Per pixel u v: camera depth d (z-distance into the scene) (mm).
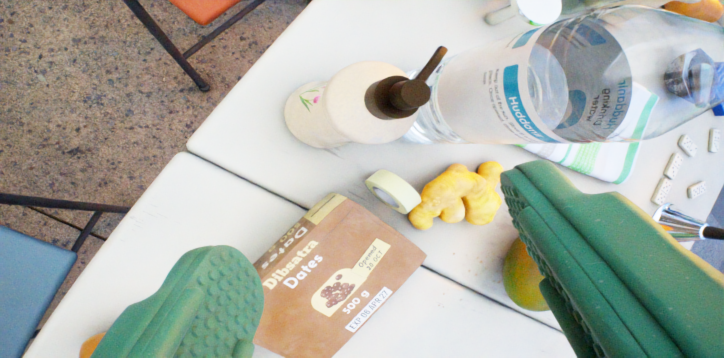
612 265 50
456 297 467
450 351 475
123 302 335
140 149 981
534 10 366
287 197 381
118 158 965
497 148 461
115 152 961
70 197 934
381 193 397
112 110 946
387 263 372
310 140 349
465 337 480
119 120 955
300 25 362
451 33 420
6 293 521
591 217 61
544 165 83
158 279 344
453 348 476
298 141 375
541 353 537
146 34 950
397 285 379
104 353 69
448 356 475
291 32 360
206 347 83
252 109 356
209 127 345
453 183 402
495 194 430
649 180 577
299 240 341
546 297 77
